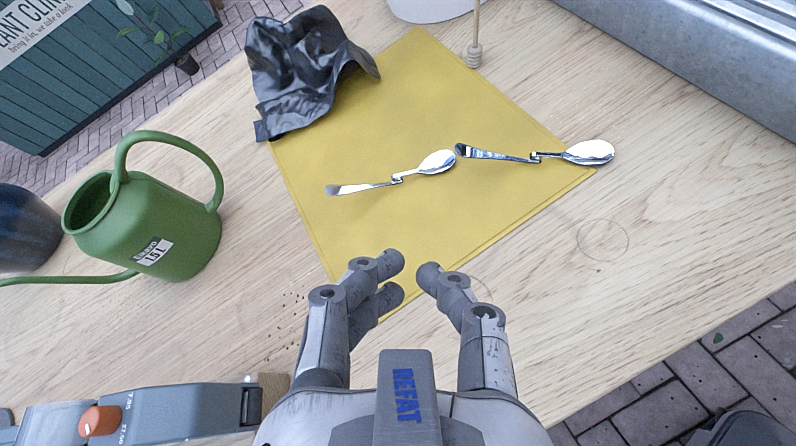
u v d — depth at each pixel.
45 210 0.651
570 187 0.376
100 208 0.486
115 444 0.250
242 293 0.471
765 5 0.361
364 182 0.475
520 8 0.512
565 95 0.426
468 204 0.409
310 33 0.581
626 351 0.302
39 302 0.617
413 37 0.564
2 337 0.612
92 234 0.411
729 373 0.914
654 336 0.299
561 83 0.435
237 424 0.301
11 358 0.580
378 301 0.205
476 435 0.093
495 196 0.401
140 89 2.750
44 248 0.645
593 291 0.329
